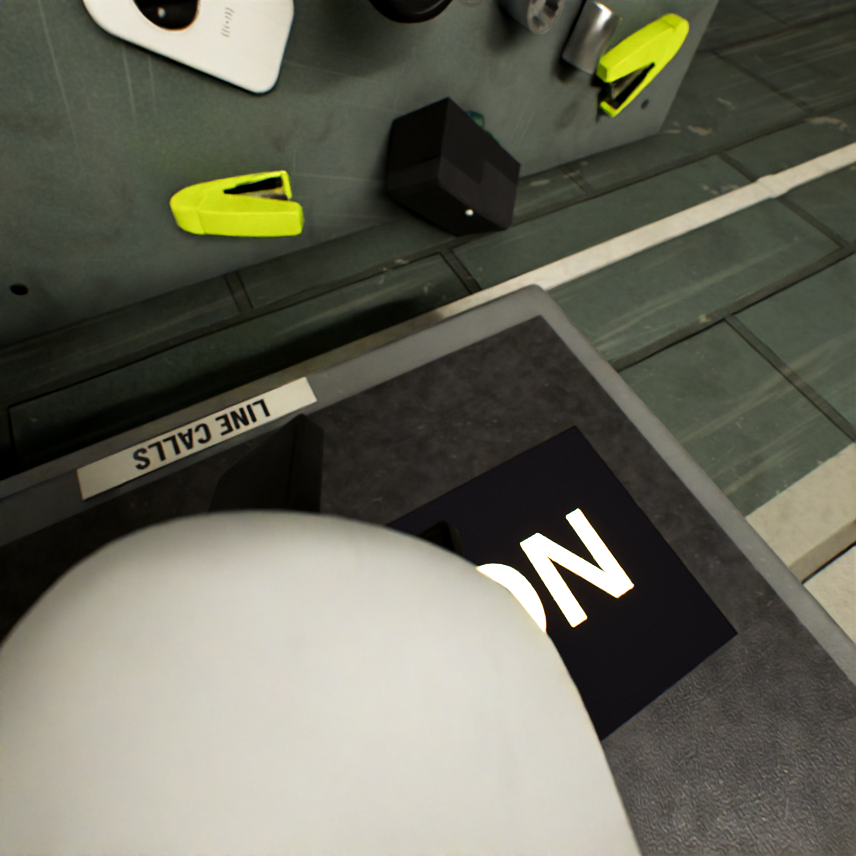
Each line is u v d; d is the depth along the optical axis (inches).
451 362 10.58
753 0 31.84
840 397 15.53
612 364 15.76
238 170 14.24
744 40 28.68
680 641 7.89
